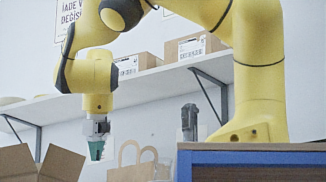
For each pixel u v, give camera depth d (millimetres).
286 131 1764
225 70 2737
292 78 2721
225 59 2645
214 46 2714
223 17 1893
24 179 2580
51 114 3186
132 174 2819
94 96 2394
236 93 1808
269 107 1757
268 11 1756
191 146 1556
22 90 3463
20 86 3477
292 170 1695
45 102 3053
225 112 2833
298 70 2716
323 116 2617
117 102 3049
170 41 2823
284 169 1688
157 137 2979
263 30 1770
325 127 2602
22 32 3564
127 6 1933
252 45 1785
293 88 2708
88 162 3137
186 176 1537
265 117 1745
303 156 1554
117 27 1968
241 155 1553
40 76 3423
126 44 3192
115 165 3058
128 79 2821
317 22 2724
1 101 3198
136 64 2868
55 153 2603
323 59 2673
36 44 3491
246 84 1785
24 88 3459
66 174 2664
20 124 3310
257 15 1755
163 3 1909
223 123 2825
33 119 3247
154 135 2990
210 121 2864
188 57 2750
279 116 1760
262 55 1784
